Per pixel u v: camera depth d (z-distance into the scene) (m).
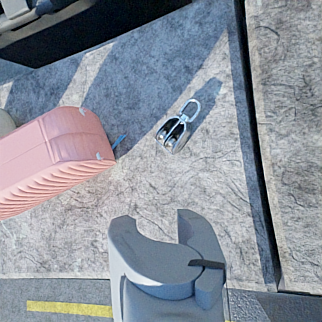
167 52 0.452
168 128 0.436
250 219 0.386
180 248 0.207
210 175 0.413
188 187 0.429
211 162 0.413
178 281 0.175
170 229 0.443
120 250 0.207
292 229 0.363
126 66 0.490
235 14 0.418
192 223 0.242
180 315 0.165
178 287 0.174
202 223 0.241
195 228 0.232
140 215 0.469
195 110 0.427
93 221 0.515
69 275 0.545
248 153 0.394
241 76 0.405
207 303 0.169
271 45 0.382
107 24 0.749
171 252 0.202
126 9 0.761
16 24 0.601
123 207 0.485
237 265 0.393
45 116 0.395
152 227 0.458
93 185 0.517
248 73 0.455
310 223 0.355
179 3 1.161
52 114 0.394
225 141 0.405
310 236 0.354
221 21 0.413
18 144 0.398
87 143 0.396
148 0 0.892
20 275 0.605
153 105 0.462
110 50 0.507
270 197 0.382
